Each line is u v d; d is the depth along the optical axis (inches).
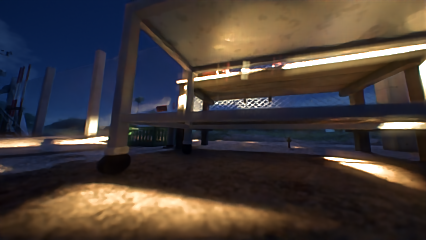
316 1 14.03
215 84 34.26
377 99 42.99
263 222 6.17
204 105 48.85
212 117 10.16
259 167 16.51
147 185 10.35
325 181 11.78
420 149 20.34
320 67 25.01
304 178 12.52
